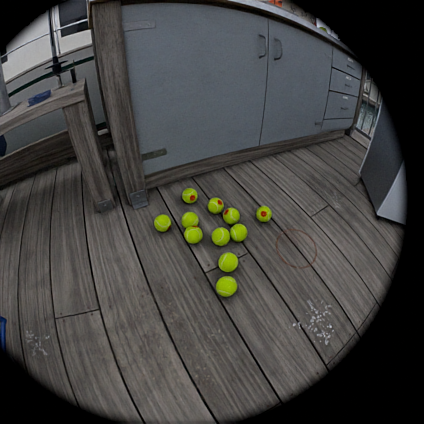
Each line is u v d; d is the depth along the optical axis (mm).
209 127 854
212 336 512
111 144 1418
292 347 436
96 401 334
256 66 722
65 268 700
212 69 679
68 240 803
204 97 751
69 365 418
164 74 635
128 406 335
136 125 727
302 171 1077
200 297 614
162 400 358
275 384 353
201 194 972
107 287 649
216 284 602
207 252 741
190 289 638
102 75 544
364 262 588
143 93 656
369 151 849
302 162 1148
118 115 660
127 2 413
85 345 484
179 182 1046
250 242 757
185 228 830
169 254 745
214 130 873
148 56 570
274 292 595
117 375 417
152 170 885
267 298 583
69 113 595
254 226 813
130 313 580
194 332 527
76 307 584
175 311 583
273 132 1016
